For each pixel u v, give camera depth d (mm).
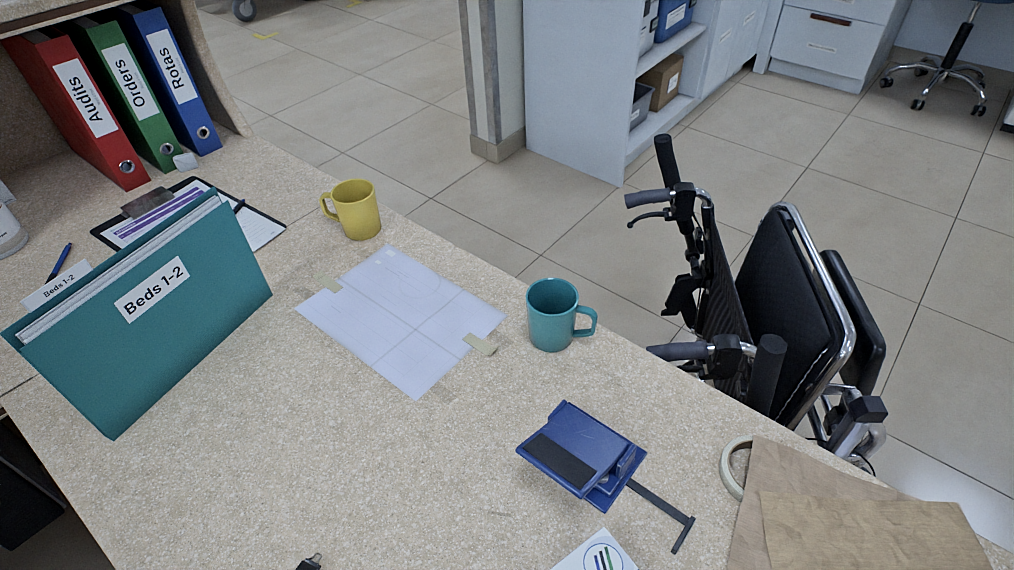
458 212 2414
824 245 2222
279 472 760
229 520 716
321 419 817
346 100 3137
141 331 786
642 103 2576
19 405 843
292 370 879
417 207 2444
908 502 714
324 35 3786
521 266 2169
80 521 1507
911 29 3185
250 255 922
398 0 4227
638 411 816
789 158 2654
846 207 2387
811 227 2300
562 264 2173
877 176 2540
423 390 847
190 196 1200
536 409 822
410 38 3725
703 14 2587
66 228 1137
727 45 2822
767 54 3189
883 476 1553
